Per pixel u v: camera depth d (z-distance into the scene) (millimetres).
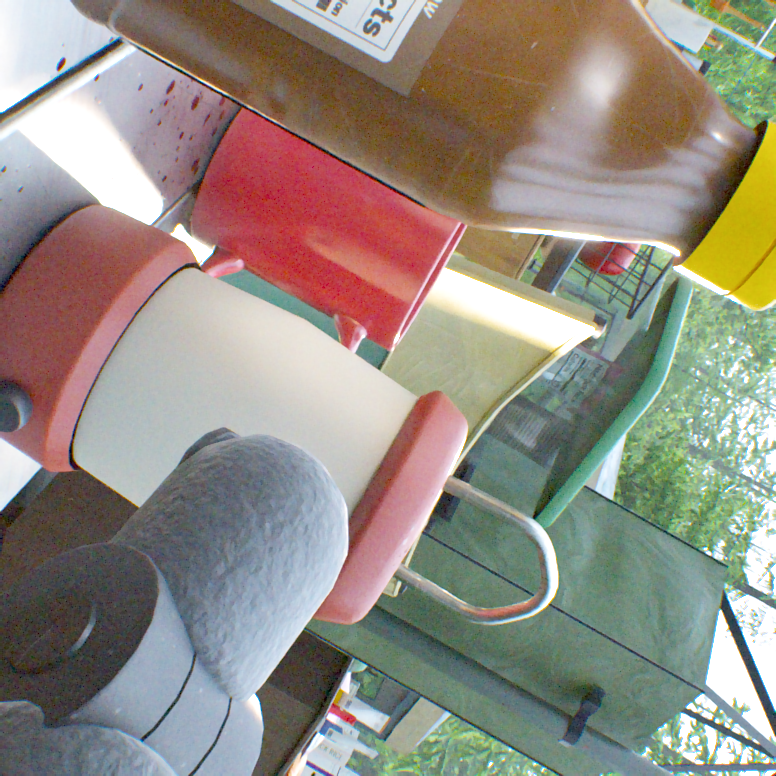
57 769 94
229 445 121
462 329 1030
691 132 222
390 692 8707
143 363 297
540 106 215
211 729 108
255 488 116
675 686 1789
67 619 106
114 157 323
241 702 115
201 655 108
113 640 102
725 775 30238
